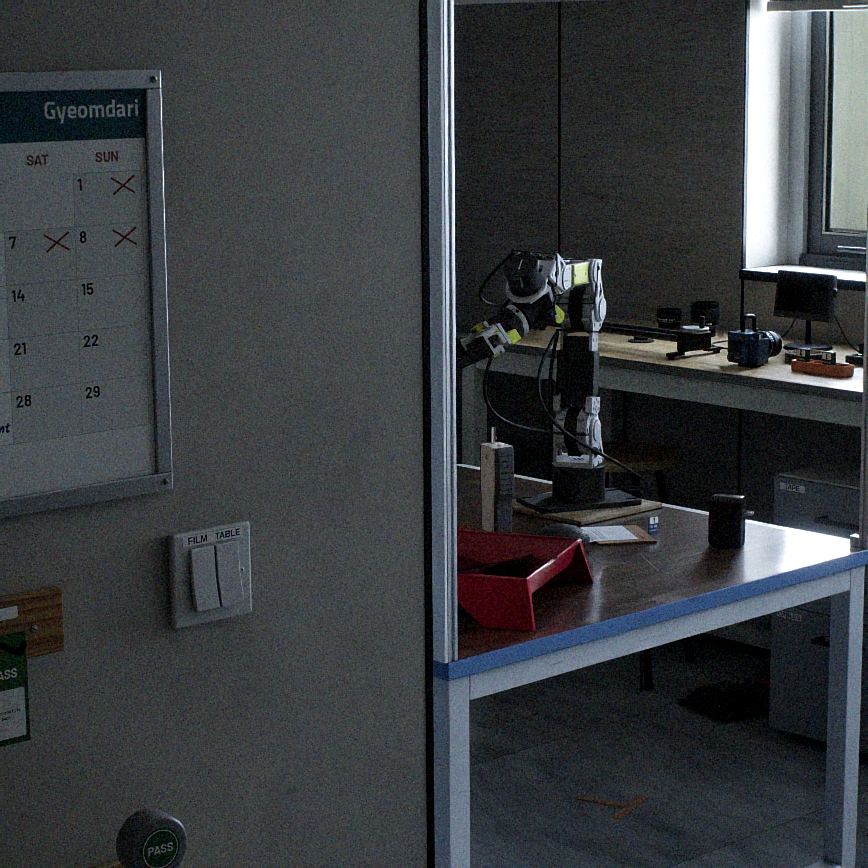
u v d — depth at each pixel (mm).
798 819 4682
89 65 1778
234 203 1896
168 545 1893
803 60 5817
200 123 1860
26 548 1798
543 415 6257
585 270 3928
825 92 5811
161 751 1920
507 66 6406
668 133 5962
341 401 2008
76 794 1865
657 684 5689
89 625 1851
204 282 1885
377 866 2116
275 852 2025
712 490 6008
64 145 1759
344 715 2061
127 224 1810
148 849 1813
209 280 1889
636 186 6077
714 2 5778
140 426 1846
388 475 2059
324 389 1992
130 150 1803
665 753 5131
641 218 6079
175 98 1840
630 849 4517
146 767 1911
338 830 2076
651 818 4698
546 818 4705
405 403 2062
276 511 1973
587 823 4672
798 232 5904
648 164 6033
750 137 5777
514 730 5316
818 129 5840
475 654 3111
